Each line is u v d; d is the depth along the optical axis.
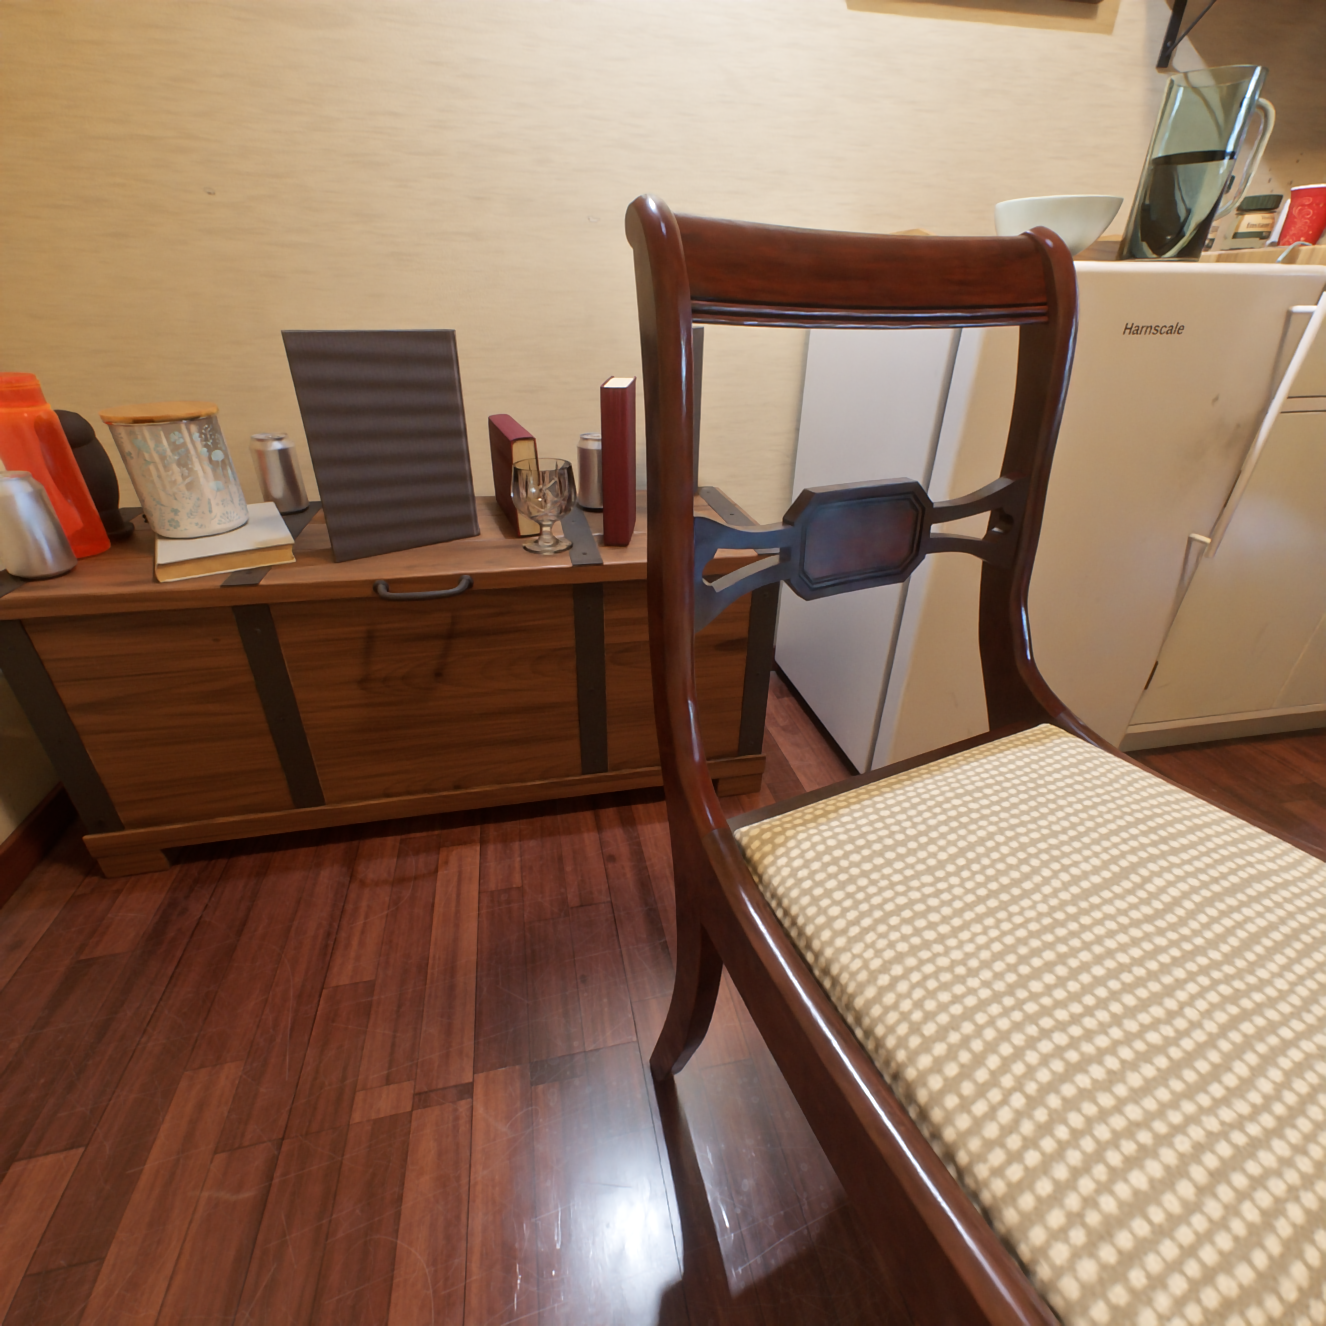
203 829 1.013
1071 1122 0.318
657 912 0.983
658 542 0.478
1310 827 1.175
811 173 1.156
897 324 0.518
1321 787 1.274
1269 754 1.363
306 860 1.058
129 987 0.866
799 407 1.344
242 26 0.933
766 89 1.087
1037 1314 0.266
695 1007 0.583
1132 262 0.872
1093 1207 0.292
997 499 0.613
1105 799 0.516
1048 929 0.406
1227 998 0.371
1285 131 1.296
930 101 1.144
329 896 0.997
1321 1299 0.274
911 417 0.964
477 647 0.976
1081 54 1.162
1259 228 1.219
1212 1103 0.326
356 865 1.051
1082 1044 0.347
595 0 0.994
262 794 1.015
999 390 0.845
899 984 0.382
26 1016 0.833
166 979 0.876
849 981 0.395
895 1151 0.322
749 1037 0.819
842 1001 0.396
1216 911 0.422
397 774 1.049
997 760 0.565
